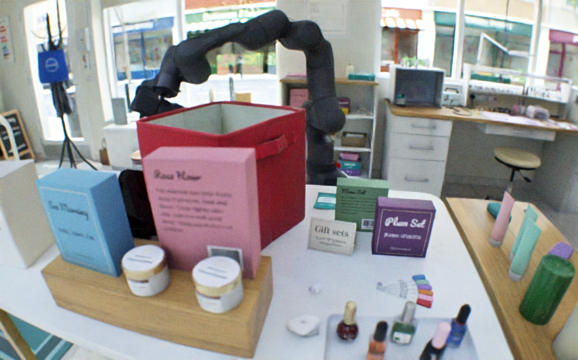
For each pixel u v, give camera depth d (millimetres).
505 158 1991
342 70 2658
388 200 640
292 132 665
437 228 753
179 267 482
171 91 980
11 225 545
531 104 2380
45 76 2378
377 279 592
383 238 645
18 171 568
